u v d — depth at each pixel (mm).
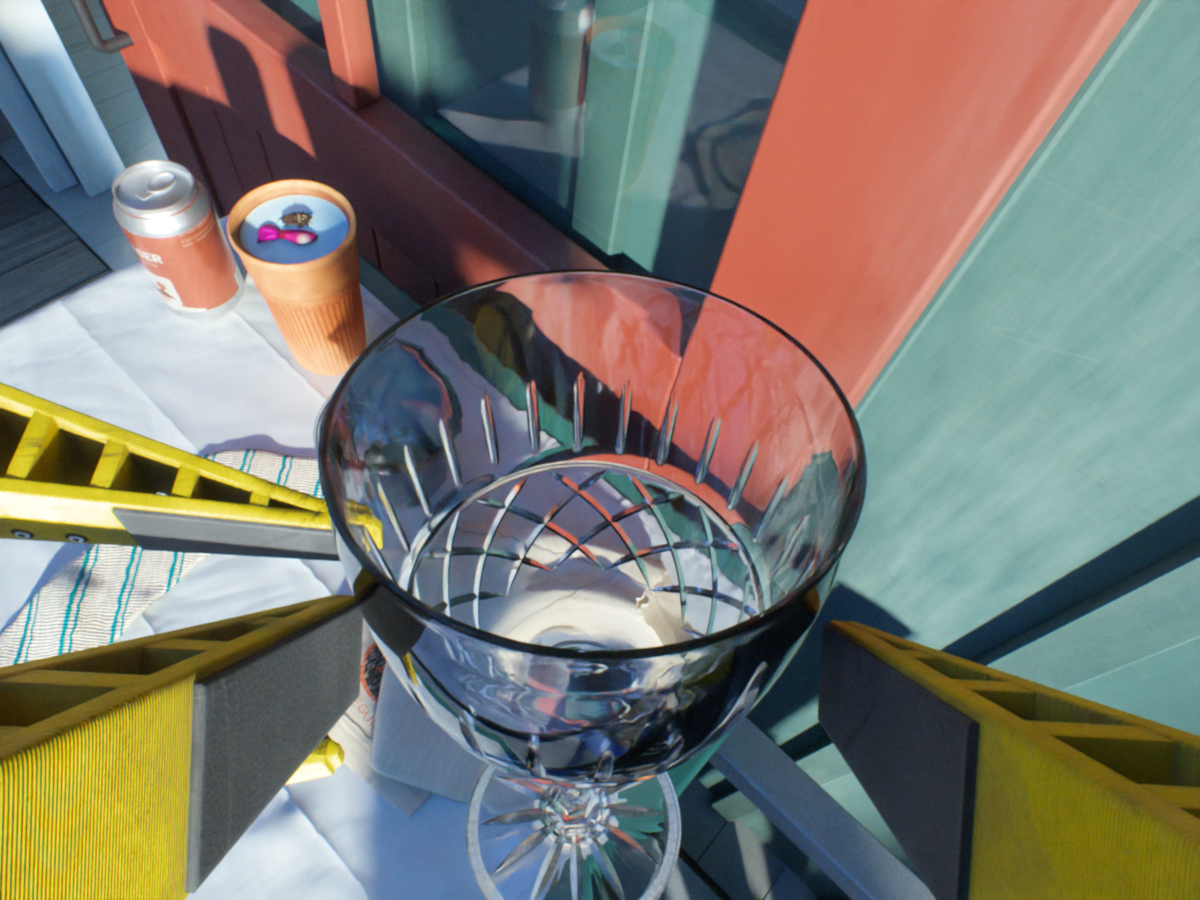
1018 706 79
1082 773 55
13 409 153
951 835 72
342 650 107
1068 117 357
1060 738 65
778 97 388
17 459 146
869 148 371
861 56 347
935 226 372
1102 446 467
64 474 158
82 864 55
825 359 476
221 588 540
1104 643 536
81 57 2374
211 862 72
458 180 674
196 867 70
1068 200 396
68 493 145
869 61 346
